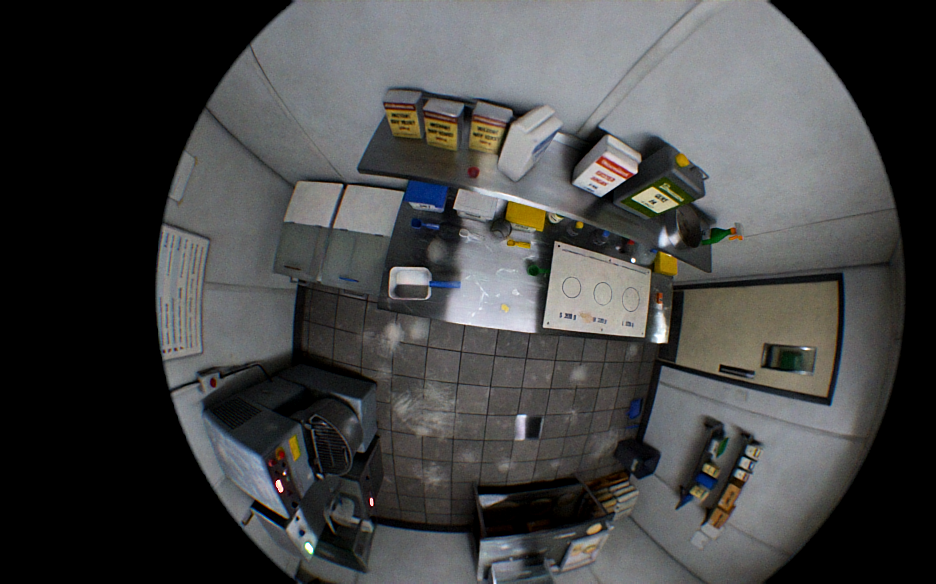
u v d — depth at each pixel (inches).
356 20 5.98
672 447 72.90
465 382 70.88
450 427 67.99
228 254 19.00
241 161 15.42
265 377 32.20
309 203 34.07
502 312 40.44
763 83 7.10
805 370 72.96
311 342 53.59
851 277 19.35
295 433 23.30
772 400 40.47
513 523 63.44
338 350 57.20
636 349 94.42
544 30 10.62
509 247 41.34
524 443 76.12
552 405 80.40
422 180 20.68
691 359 78.94
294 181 34.69
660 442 80.00
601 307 46.63
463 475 67.62
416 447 63.26
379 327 62.76
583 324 45.06
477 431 70.90
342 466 33.18
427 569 34.68
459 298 38.13
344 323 58.61
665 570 33.12
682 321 87.99
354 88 14.86
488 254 40.05
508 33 11.13
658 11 6.14
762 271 51.03
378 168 18.45
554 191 24.68
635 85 14.61
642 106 17.06
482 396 72.37
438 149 20.58
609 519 52.41
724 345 65.29
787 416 32.99
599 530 51.08
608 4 6.97
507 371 75.63
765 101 8.72
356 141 25.48
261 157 20.59
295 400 33.32
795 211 20.18
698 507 46.69
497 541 39.87
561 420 81.38
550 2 7.71
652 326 52.21
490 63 14.65
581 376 84.76
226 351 18.41
